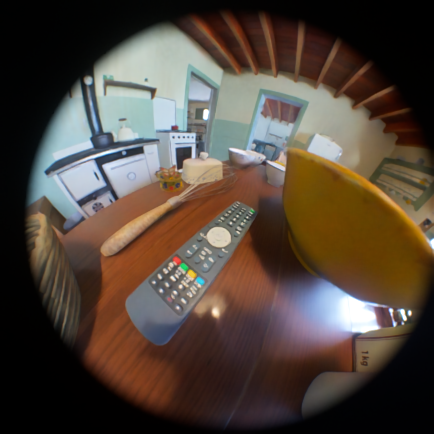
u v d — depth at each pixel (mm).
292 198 93
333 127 1075
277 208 238
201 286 74
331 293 103
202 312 72
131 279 69
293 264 133
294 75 708
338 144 1205
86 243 65
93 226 83
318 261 72
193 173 211
